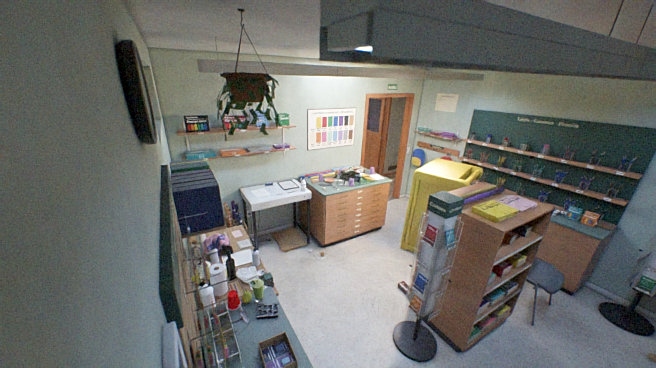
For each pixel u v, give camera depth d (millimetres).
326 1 425
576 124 3149
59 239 191
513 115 3712
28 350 137
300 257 3767
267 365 1461
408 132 5173
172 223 879
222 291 2100
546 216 2363
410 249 3909
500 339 2624
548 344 2585
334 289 3205
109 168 362
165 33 1869
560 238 3127
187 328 772
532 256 2517
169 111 3064
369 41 370
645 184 2773
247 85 1208
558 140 3324
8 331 126
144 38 2143
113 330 260
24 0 210
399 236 4331
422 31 386
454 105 4470
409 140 5286
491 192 2477
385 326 2736
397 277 3424
